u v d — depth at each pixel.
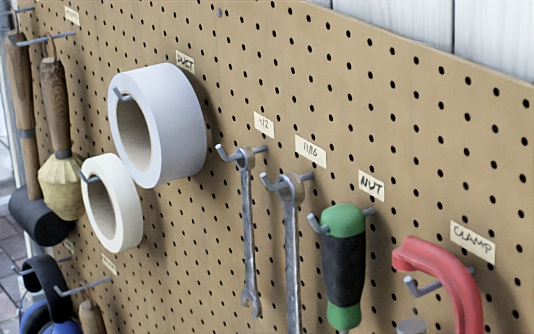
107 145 1.219
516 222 0.643
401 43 0.699
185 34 0.973
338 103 0.781
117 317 1.343
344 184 0.800
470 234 0.683
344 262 0.754
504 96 0.626
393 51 0.709
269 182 0.812
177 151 0.940
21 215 1.393
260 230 0.937
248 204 0.891
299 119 0.834
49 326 1.430
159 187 1.114
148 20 1.037
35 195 1.396
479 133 0.653
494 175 0.650
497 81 0.628
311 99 0.812
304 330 0.912
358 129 0.767
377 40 0.721
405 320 0.724
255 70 0.876
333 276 0.762
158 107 0.931
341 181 0.803
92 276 1.390
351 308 0.774
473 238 0.681
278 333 0.956
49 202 1.254
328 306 0.786
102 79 1.183
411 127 0.712
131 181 1.117
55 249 1.511
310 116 0.819
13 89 1.339
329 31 0.769
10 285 3.954
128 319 1.307
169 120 0.932
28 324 1.460
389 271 0.776
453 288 0.653
